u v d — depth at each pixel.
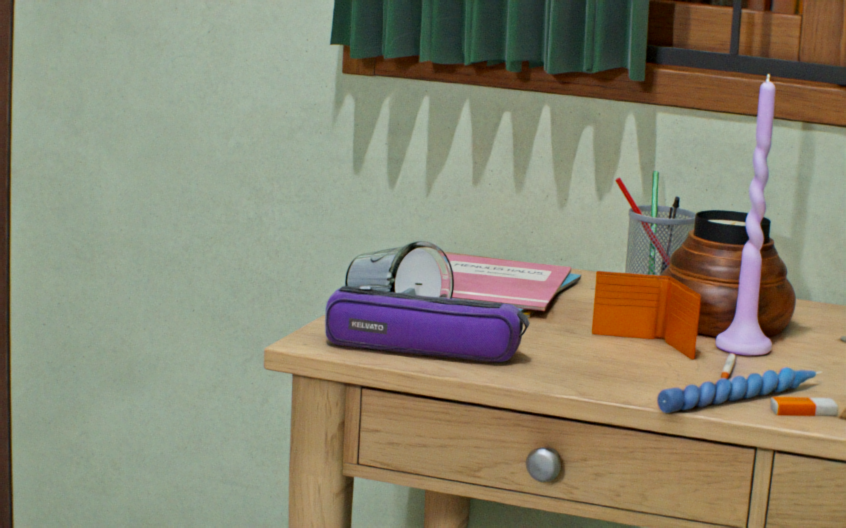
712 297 1.863
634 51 2.007
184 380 2.402
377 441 1.754
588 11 2.012
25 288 2.455
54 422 2.488
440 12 2.084
